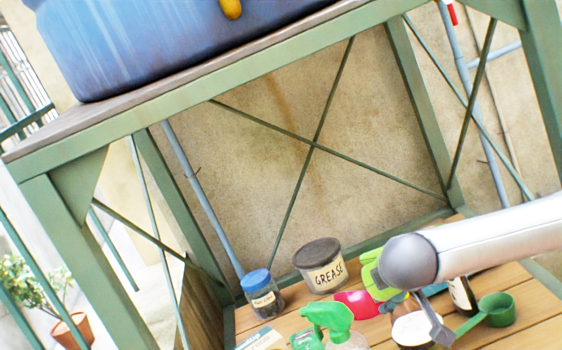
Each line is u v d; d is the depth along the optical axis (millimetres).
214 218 1505
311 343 1217
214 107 1474
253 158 1523
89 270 770
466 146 1573
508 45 1456
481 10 729
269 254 1609
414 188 1530
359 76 1487
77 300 4534
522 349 969
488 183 1612
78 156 724
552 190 1638
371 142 1543
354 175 1565
